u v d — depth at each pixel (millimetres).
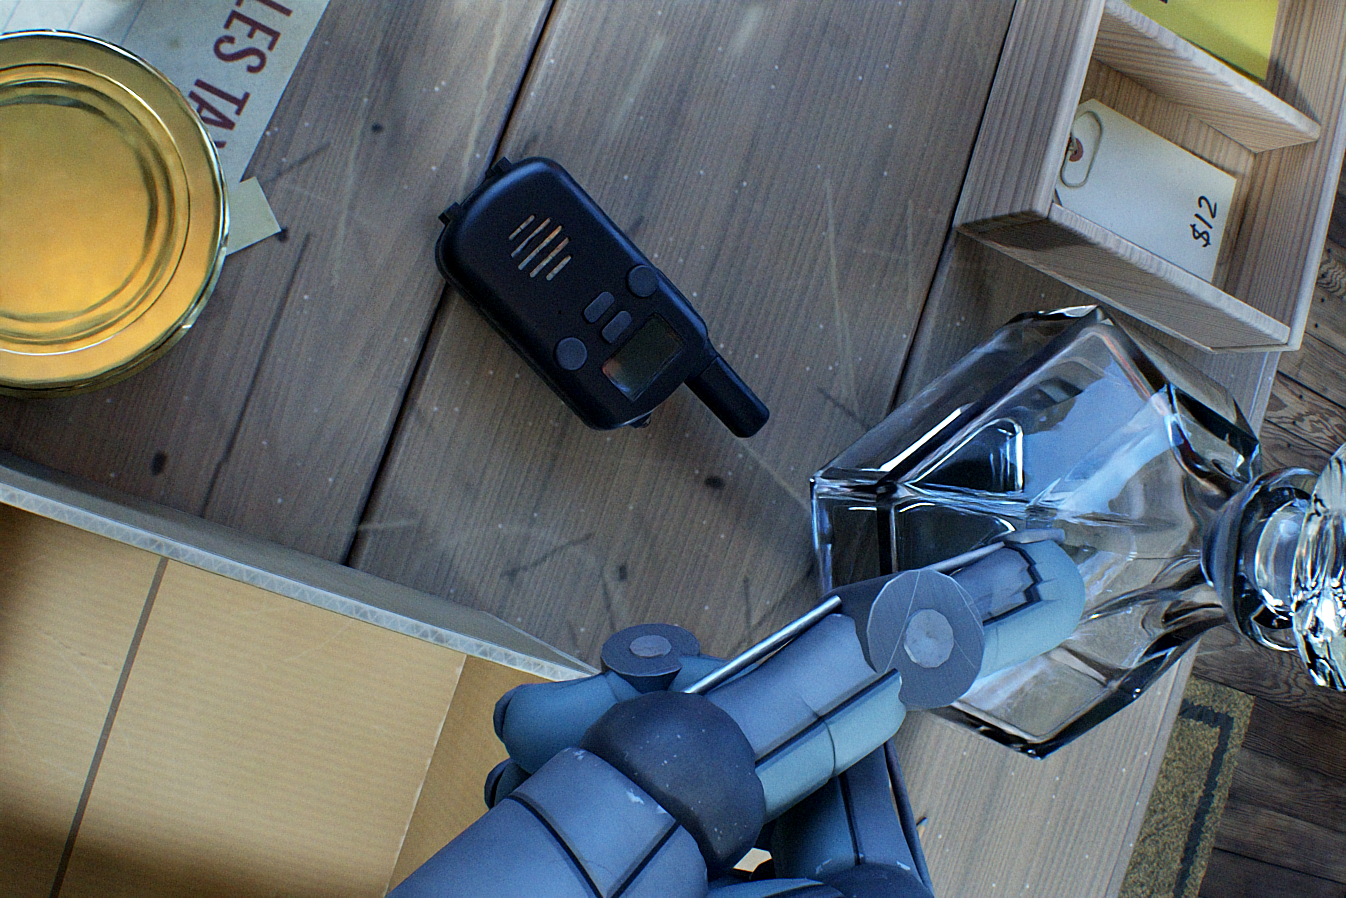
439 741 437
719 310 474
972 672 202
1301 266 509
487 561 448
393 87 431
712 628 477
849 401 493
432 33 435
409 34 432
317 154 423
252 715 418
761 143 478
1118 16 481
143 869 407
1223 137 545
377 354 432
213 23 409
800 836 198
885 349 498
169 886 410
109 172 323
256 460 420
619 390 431
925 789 510
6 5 387
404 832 436
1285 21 557
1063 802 533
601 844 170
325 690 426
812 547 489
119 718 403
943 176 504
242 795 417
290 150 420
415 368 444
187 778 411
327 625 425
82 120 320
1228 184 542
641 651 241
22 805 393
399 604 339
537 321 422
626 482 464
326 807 427
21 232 316
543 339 423
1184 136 538
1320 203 509
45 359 318
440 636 310
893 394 500
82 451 401
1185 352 548
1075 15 472
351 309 429
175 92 327
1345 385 1811
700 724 183
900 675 197
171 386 410
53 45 315
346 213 427
